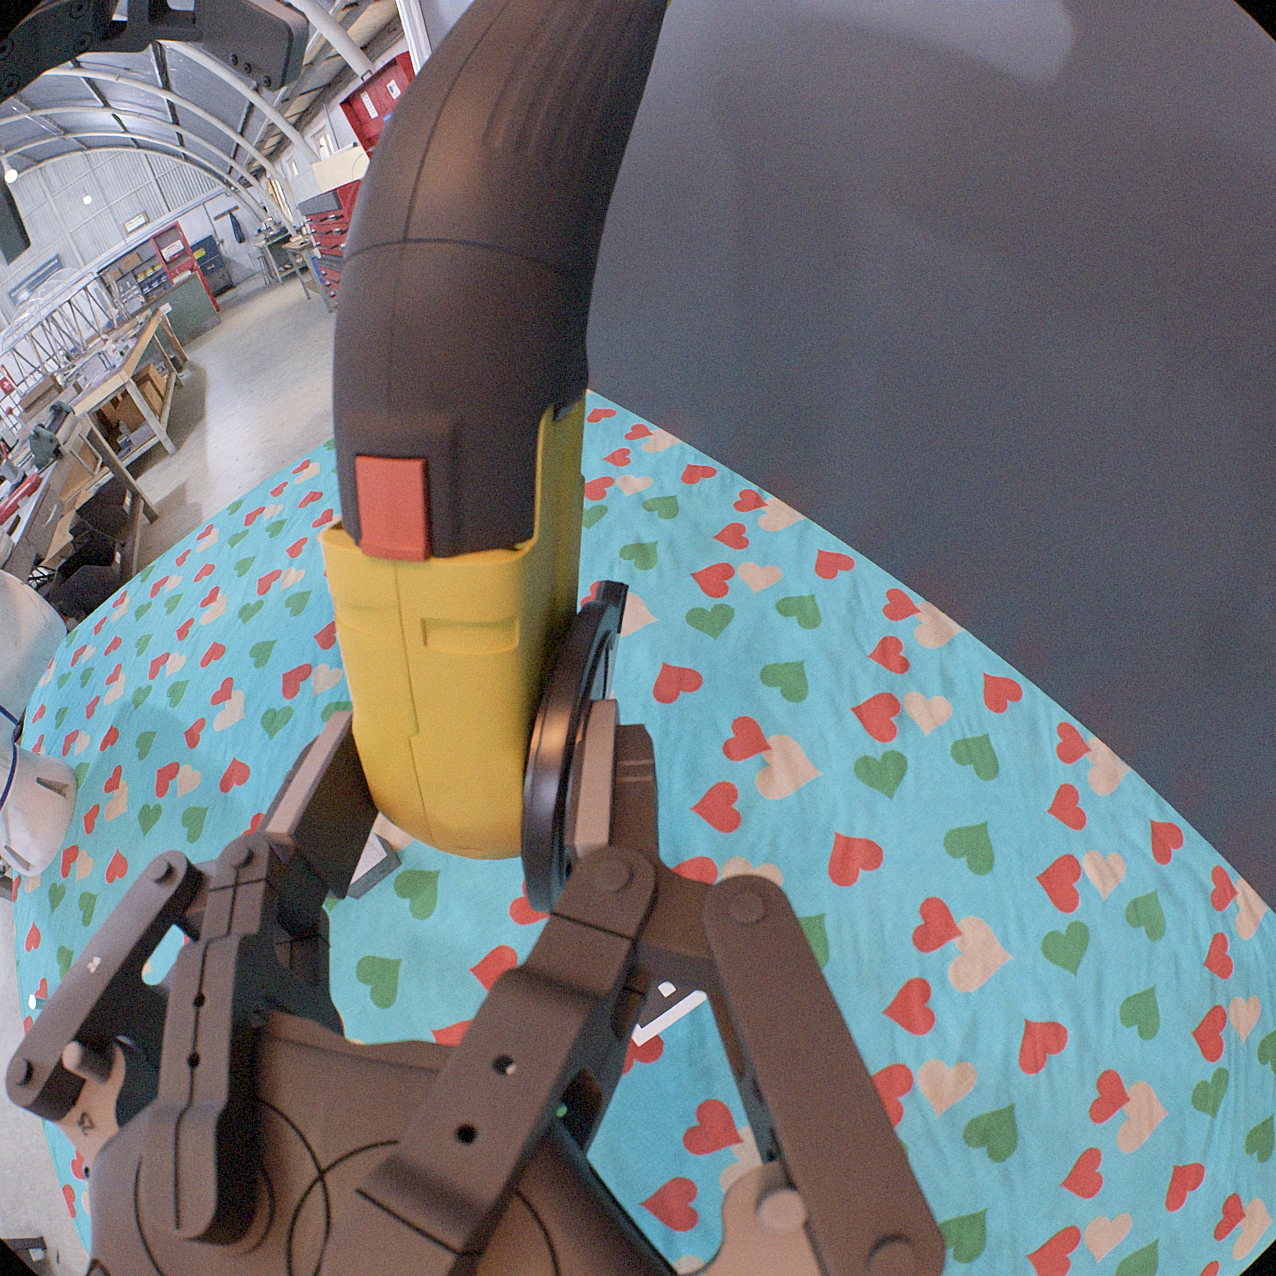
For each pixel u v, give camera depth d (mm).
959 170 269
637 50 68
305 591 725
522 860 104
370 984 406
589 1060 56
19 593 478
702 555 659
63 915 442
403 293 59
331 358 3614
